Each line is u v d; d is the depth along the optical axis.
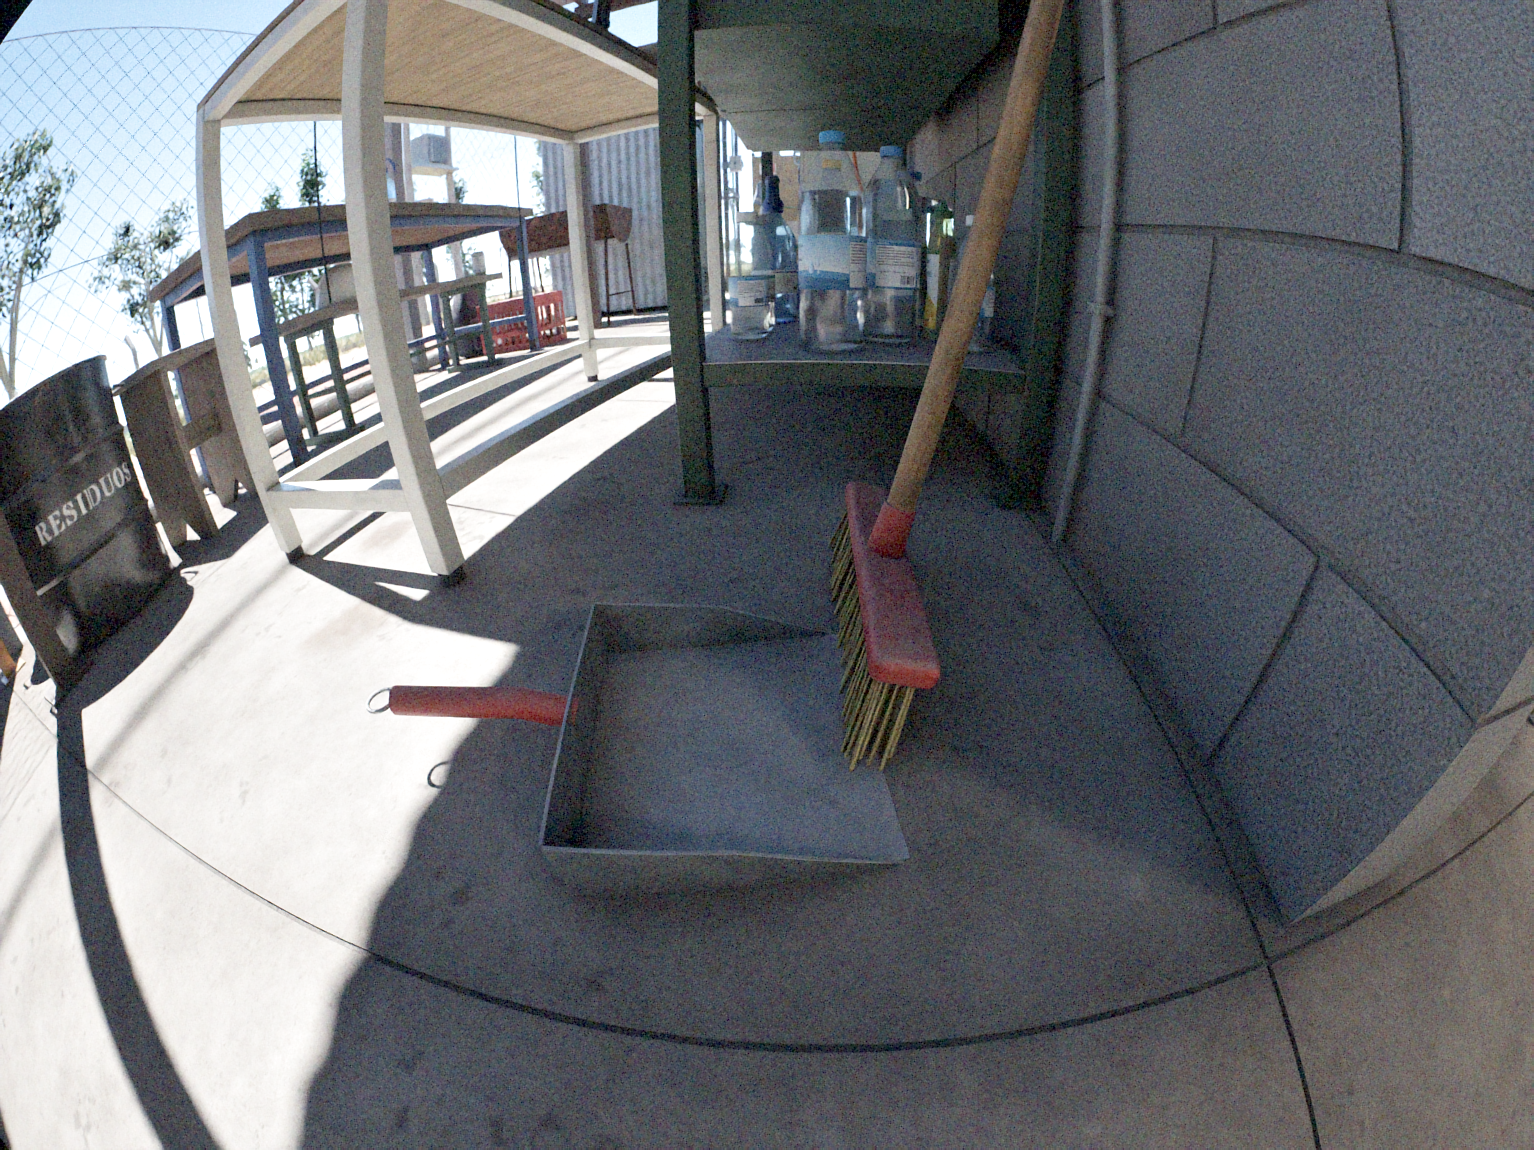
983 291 0.334
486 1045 0.206
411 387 0.477
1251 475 0.320
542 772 0.381
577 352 1.449
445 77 0.555
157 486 0.696
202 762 0.327
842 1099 0.199
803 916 0.294
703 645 0.507
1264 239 0.253
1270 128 0.196
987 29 0.422
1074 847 0.320
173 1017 0.125
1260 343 0.286
